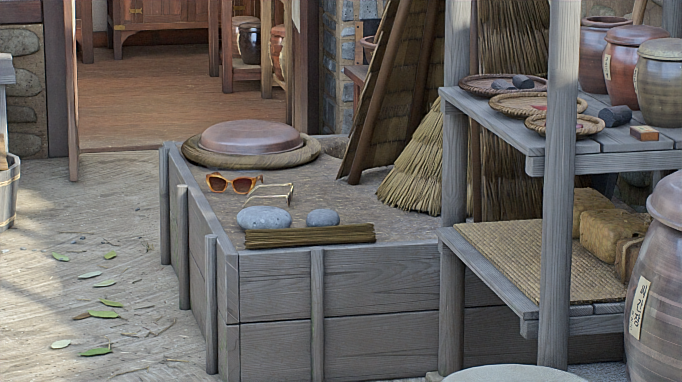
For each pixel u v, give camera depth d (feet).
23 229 18.702
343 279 13.866
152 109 25.130
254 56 26.526
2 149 18.826
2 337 15.203
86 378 14.206
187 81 27.325
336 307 13.914
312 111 22.694
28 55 21.625
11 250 17.900
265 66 25.784
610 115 11.650
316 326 13.843
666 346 9.747
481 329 14.260
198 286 15.317
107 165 21.667
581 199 13.032
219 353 14.192
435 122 15.071
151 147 22.668
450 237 13.137
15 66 21.622
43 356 14.724
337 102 21.317
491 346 14.321
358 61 21.032
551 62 10.818
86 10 28.666
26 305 16.098
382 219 14.667
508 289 11.850
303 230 13.965
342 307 13.926
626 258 11.826
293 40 22.233
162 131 23.645
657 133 11.286
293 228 13.977
